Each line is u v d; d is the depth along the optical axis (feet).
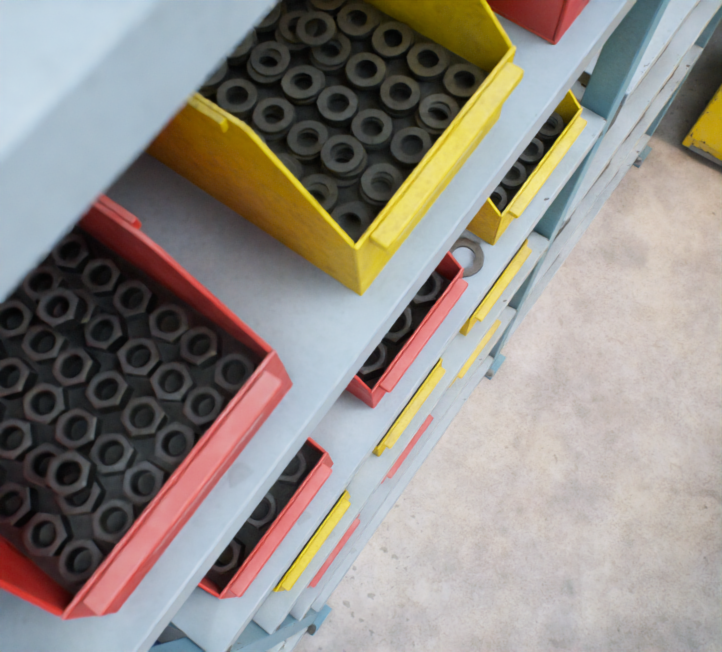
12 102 0.400
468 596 5.667
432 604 5.658
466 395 5.748
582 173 3.203
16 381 1.316
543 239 3.784
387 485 4.459
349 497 3.385
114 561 1.124
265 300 1.484
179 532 1.350
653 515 5.808
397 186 1.378
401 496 5.912
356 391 2.398
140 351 1.325
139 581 1.318
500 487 5.910
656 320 6.297
